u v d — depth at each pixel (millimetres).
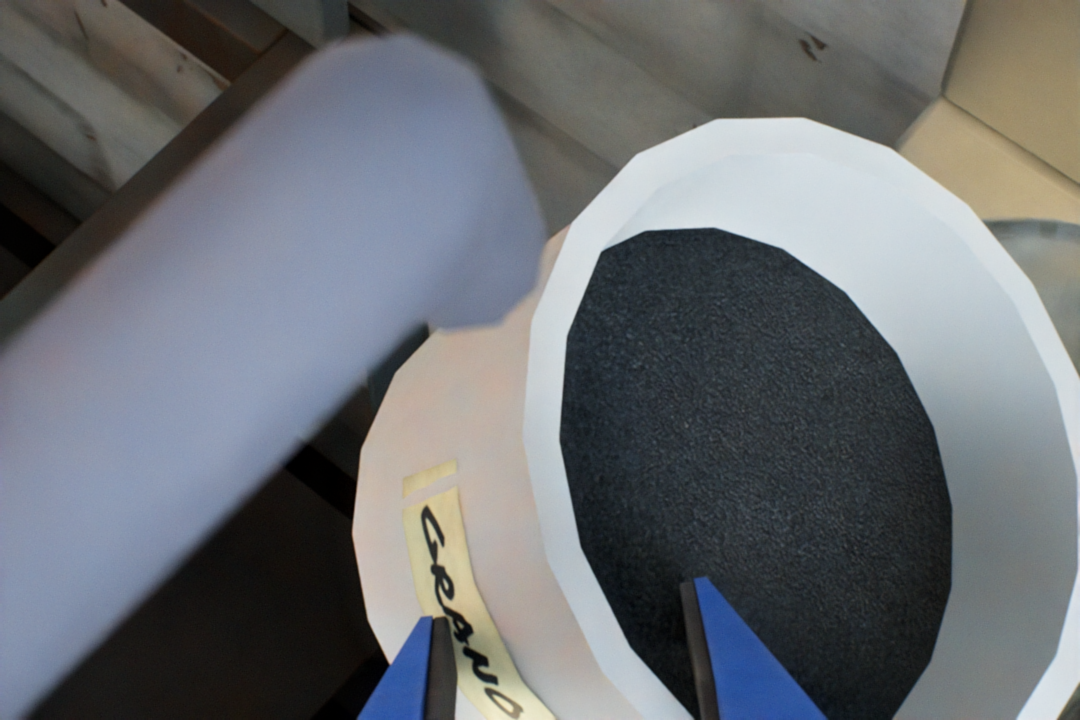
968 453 321
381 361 1015
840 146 300
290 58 833
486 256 61
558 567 260
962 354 318
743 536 300
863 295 322
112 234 797
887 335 324
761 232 315
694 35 800
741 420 305
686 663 291
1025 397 313
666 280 306
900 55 724
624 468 294
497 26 896
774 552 302
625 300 302
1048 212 594
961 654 309
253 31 838
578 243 273
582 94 889
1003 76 584
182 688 1301
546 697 279
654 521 294
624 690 260
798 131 297
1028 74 576
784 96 789
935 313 317
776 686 251
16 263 1432
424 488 292
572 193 957
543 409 264
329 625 1319
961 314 315
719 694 251
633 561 291
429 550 291
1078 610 300
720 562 297
